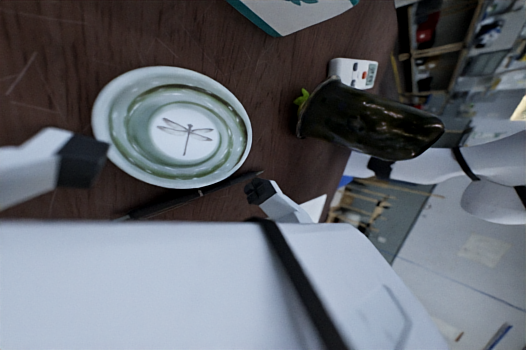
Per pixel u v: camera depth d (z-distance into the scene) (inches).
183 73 3.68
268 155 7.99
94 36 3.22
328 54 8.39
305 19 4.81
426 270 88.64
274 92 6.84
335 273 2.39
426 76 120.77
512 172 11.23
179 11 3.94
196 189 5.72
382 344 2.00
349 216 100.60
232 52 5.11
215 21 4.51
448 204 82.67
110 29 3.32
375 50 11.93
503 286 72.60
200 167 5.31
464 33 99.93
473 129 69.44
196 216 6.37
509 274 71.49
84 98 3.41
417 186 90.00
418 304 3.03
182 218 5.98
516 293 70.48
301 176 11.03
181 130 4.60
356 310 2.19
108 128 3.23
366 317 2.19
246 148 5.74
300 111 7.38
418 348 2.15
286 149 8.81
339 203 106.07
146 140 4.10
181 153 4.82
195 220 6.40
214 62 4.86
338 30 8.26
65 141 1.99
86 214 4.09
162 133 4.31
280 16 4.79
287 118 7.98
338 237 3.32
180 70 3.62
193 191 5.61
